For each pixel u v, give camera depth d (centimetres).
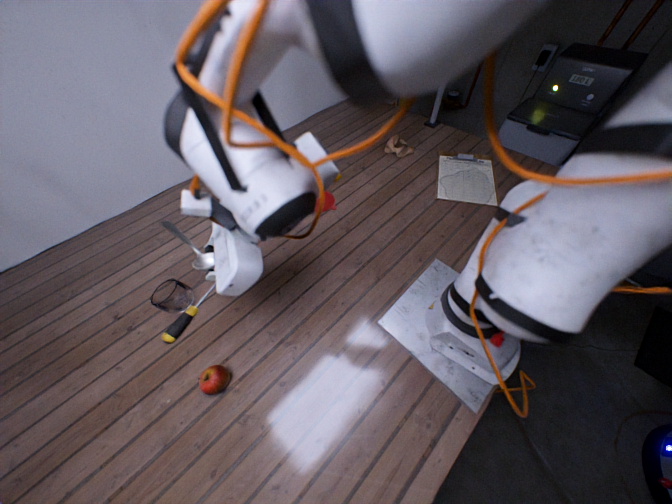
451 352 55.6
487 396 52.5
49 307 71.2
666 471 98.3
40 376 60.2
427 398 52.9
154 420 53.5
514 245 27.3
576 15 118.6
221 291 37.6
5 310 71.5
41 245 82.9
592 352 136.3
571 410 121.8
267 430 51.2
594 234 21.6
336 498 44.8
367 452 48.2
